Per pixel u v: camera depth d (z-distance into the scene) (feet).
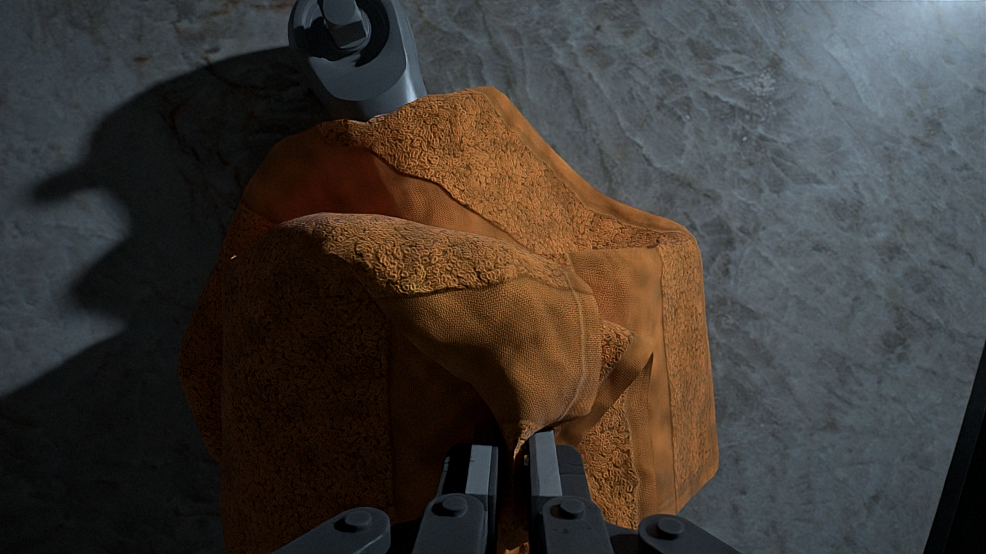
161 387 0.651
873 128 0.747
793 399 0.732
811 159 0.737
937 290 0.755
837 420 0.739
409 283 0.441
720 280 0.722
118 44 0.648
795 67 0.735
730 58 0.726
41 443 0.637
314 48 0.569
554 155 0.658
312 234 0.455
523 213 0.610
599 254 0.554
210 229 0.658
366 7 0.575
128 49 0.649
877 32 0.748
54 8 0.640
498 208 0.587
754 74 0.729
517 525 0.480
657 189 0.714
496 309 0.448
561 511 0.365
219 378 0.609
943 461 0.755
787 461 0.731
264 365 0.515
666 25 0.717
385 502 0.521
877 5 0.749
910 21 0.754
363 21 0.566
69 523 0.639
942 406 0.755
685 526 0.353
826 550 0.736
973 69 0.764
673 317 0.628
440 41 0.687
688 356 0.648
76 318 0.642
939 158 0.757
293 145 0.560
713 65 0.723
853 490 0.741
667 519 0.352
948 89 0.759
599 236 0.684
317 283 0.476
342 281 0.481
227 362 0.553
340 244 0.445
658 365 0.592
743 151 0.727
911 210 0.752
